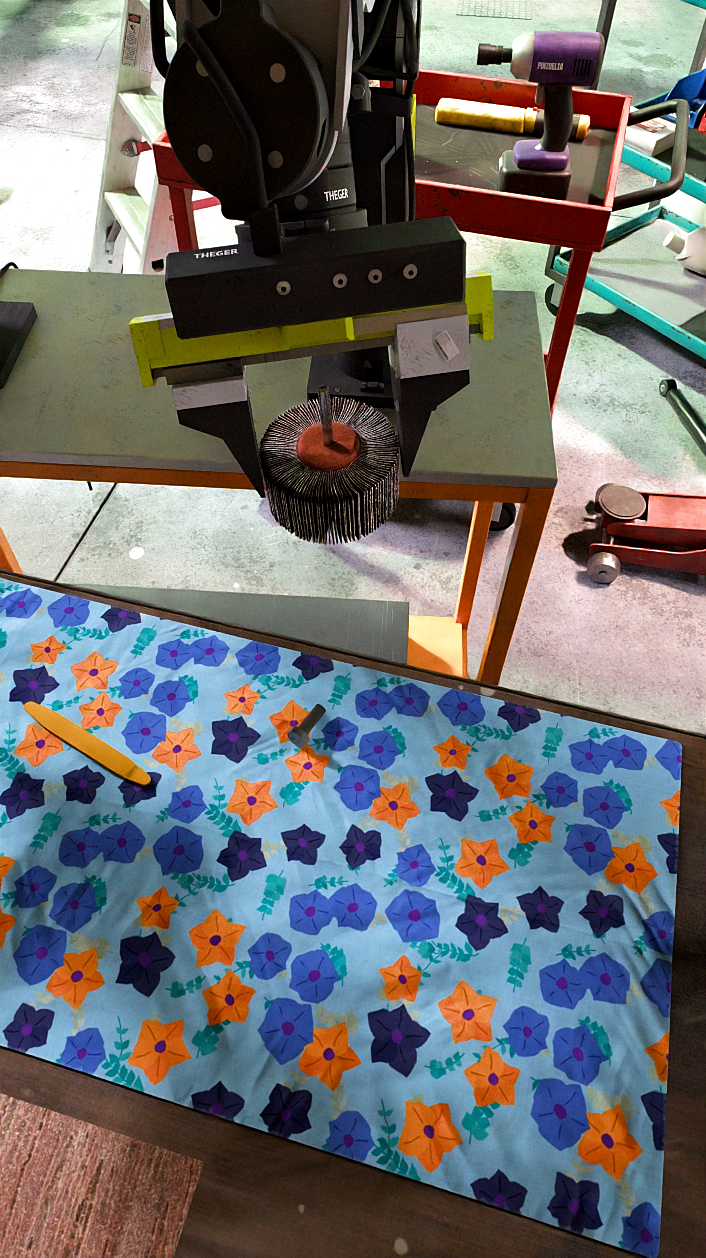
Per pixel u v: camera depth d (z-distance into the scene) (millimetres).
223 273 336
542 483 853
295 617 1444
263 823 610
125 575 1908
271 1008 537
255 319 350
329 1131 497
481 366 951
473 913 574
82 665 689
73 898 577
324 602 1464
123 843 600
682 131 1404
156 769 635
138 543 1966
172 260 348
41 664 690
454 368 437
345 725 659
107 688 677
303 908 574
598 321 2507
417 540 1981
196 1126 499
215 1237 468
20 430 879
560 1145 494
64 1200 475
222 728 656
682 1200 480
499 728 660
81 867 590
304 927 567
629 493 1884
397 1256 464
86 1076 514
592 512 2041
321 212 390
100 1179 481
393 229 353
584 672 1767
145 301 1018
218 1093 508
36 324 988
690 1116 505
